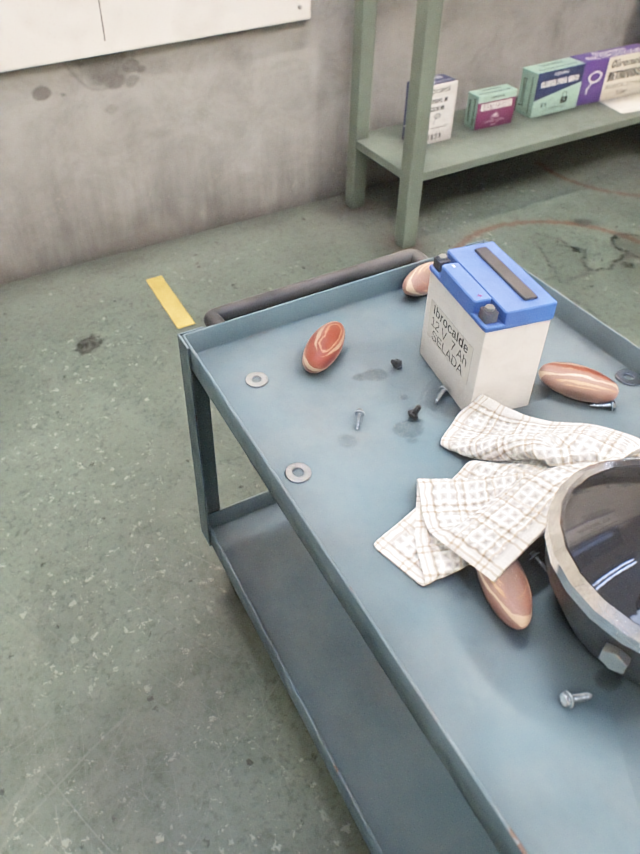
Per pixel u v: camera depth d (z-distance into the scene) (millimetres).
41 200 1712
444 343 739
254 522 1013
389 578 586
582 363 783
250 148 1879
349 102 1932
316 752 914
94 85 1620
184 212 1897
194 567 1133
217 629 1050
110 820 863
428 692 513
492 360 680
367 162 2067
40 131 1624
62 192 1724
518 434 650
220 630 1048
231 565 959
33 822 865
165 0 1565
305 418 732
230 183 1910
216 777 896
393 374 780
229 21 1650
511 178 2132
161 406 1422
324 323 855
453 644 540
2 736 944
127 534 1186
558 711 500
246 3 1644
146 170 1786
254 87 1790
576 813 451
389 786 746
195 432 861
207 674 998
